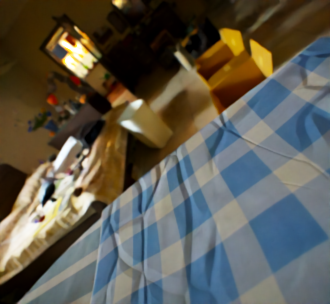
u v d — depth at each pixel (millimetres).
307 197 141
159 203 247
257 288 129
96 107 3549
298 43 1853
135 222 257
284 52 1915
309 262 119
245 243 150
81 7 4916
